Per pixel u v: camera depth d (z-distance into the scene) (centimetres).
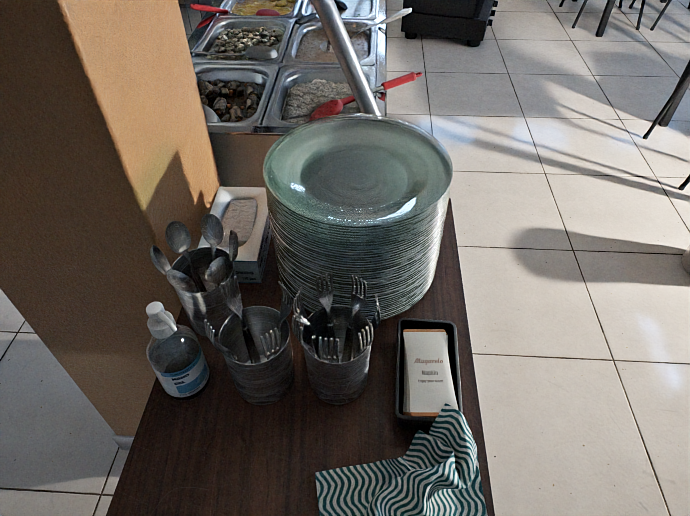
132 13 71.0
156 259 72.2
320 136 113.5
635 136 259.8
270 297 90.1
